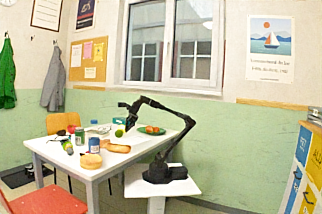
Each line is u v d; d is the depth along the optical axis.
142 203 1.740
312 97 1.185
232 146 1.539
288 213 1.142
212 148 1.627
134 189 1.004
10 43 1.692
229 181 1.570
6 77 1.705
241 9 1.381
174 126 1.788
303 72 1.203
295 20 1.180
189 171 1.752
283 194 1.335
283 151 1.328
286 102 1.293
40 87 2.212
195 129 1.690
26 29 1.900
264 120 1.392
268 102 1.347
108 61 2.111
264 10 1.290
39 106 2.231
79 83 2.387
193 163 1.726
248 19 1.364
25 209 0.837
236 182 1.539
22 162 2.057
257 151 1.436
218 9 1.514
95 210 0.873
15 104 1.930
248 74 1.422
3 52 1.648
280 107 1.310
